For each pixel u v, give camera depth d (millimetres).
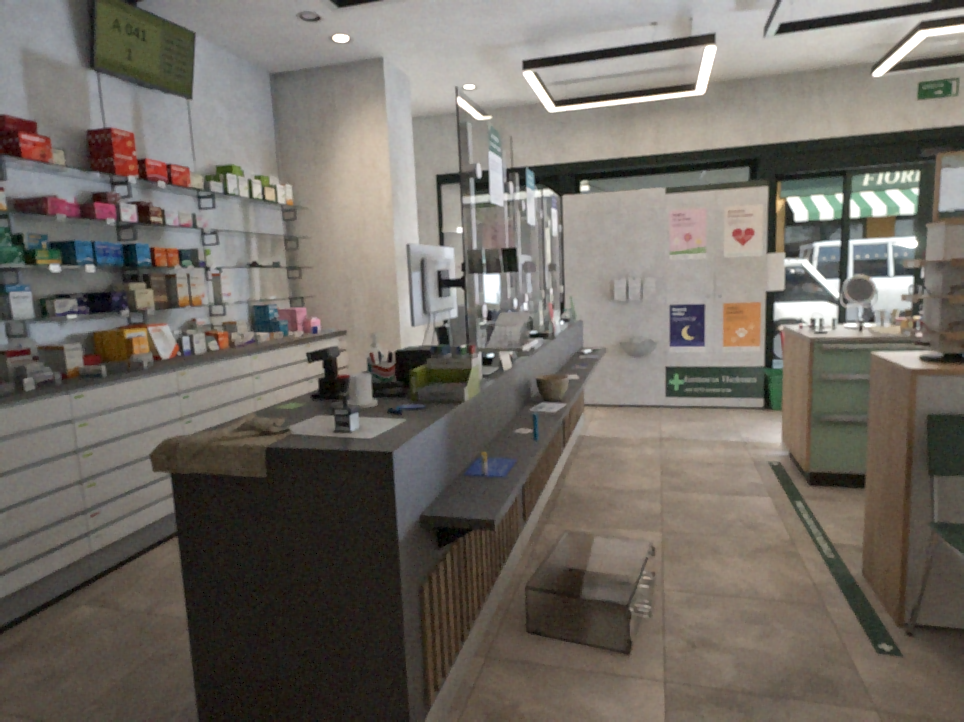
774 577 2652
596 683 2020
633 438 4914
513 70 5162
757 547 2938
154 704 2016
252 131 4734
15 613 2533
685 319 5786
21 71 3028
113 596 2739
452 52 4690
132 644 2362
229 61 4485
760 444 4606
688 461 4275
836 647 2158
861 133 5495
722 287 5660
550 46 4655
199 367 3508
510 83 5509
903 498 2196
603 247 5895
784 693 1939
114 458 2962
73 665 2248
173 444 1606
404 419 1757
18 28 3017
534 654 2186
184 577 1671
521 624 2376
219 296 4090
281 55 4606
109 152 3281
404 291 5106
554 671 2089
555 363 3747
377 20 4058
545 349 3410
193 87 4137
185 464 1605
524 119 6264
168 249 3634
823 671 2035
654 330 5878
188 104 4094
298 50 4521
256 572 1604
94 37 3310
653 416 5616
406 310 5146
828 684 1972
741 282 5611
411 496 1556
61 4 3233
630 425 5327
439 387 2010
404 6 3867
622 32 4445
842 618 2331
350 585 1531
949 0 3818
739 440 4733
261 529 1580
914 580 2223
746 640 2217
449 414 1838
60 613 2616
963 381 2094
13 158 2820
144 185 3649
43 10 3139
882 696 1910
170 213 3638
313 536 1540
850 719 1820
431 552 1692
